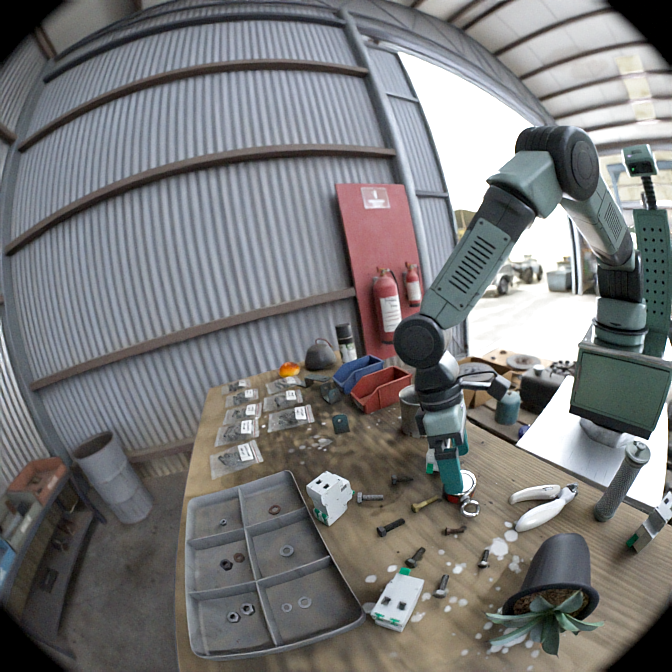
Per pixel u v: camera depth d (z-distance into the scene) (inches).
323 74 58.08
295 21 45.41
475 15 50.45
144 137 43.07
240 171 57.49
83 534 25.59
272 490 17.61
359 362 36.92
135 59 28.30
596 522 6.06
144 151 44.61
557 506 8.53
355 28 50.45
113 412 53.88
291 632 6.13
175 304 58.23
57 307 41.98
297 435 25.41
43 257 36.41
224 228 59.74
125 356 50.69
